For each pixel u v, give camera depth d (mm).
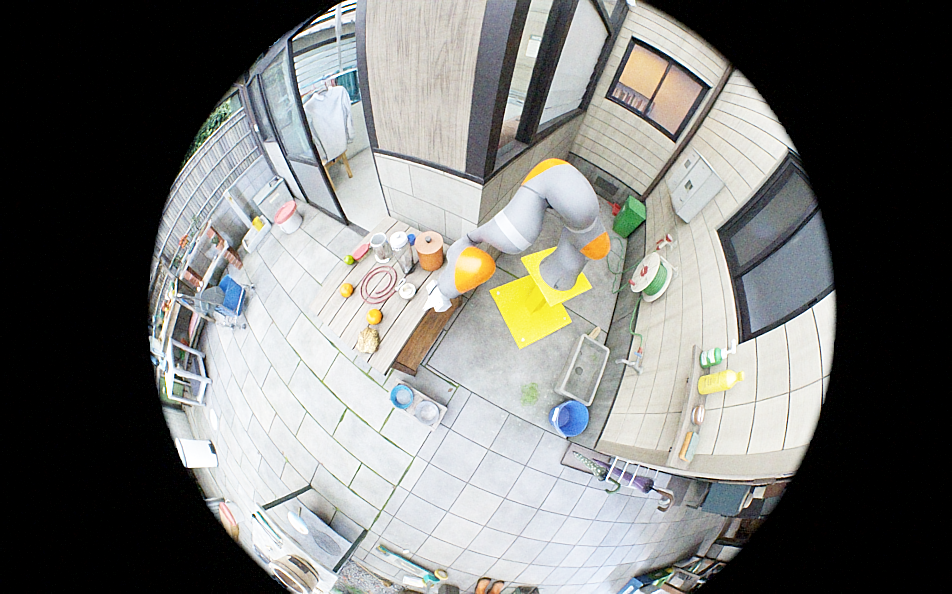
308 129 728
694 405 483
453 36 225
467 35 220
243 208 1268
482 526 1040
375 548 743
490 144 564
